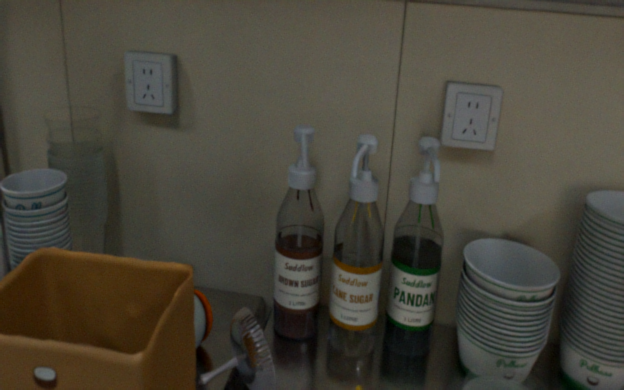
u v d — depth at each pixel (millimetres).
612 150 810
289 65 859
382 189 892
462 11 790
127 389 481
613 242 716
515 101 814
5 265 720
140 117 930
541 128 819
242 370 729
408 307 821
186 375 612
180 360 588
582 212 774
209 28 863
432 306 831
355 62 839
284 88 871
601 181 826
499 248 852
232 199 945
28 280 612
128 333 651
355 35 827
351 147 880
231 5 847
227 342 854
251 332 710
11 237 769
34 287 628
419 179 795
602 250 729
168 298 630
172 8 864
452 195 873
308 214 928
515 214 864
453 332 916
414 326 829
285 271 836
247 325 717
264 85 875
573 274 791
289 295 844
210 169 935
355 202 832
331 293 841
